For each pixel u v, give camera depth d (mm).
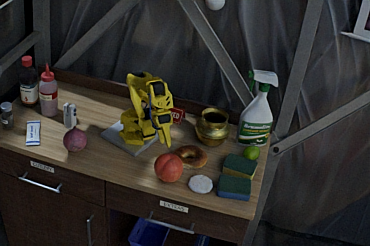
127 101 1654
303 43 1454
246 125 1468
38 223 1599
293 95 1567
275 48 1879
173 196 1318
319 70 1860
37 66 1796
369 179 2102
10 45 1632
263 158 1480
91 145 1440
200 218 1348
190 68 2040
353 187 2153
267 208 2352
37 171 1435
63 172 1401
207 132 1453
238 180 1338
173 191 1320
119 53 3437
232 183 1326
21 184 1499
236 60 1958
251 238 2007
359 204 2200
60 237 1607
